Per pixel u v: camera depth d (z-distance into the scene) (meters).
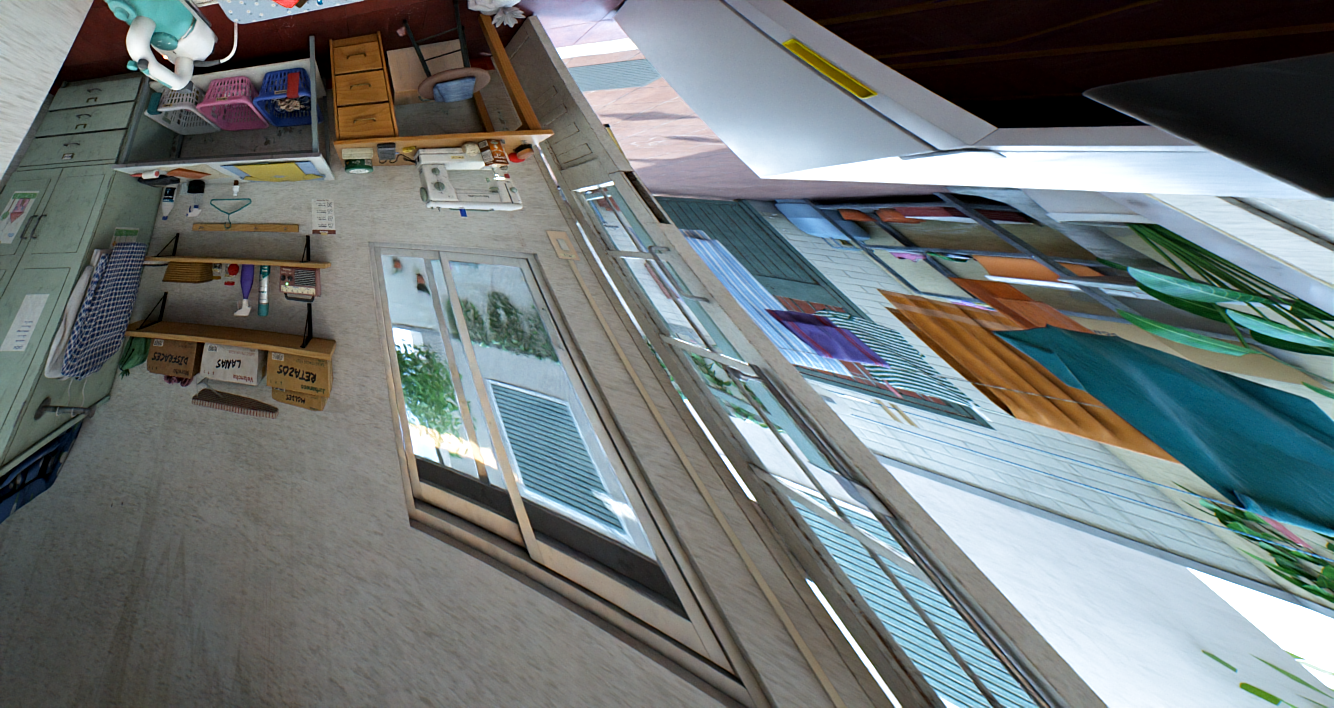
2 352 1.540
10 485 1.475
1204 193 1.103
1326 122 0.099
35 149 2.174
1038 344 2.405
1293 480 2.221
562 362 1.382
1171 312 3.801
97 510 1.595
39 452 1.518
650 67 2.117
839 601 1.102
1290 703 5.551
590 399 1.334
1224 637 5.672
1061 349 2.391
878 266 4.772
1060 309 4.096
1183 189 1.089
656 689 1.126
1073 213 3.364
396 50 1.974
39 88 0.464
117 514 1.565
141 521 1.527
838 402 2.368
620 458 1.279
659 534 1.219
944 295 4.274
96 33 1.926
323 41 1.923
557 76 1.501
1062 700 0.867
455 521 1.307
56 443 1.580
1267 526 3.895
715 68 1.295
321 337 1.584
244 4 0.502
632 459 1.264
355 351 1.522
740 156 1.313
